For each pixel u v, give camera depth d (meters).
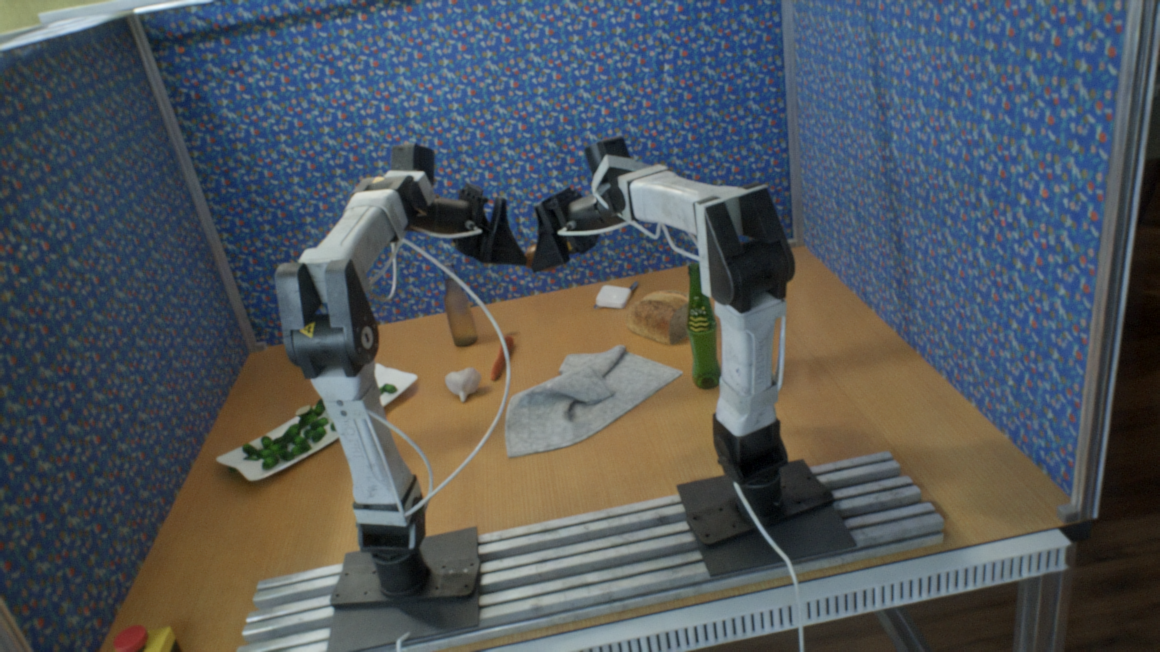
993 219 1.239
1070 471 1.170
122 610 1.283
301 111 1.855
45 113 1.349
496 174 1.965
